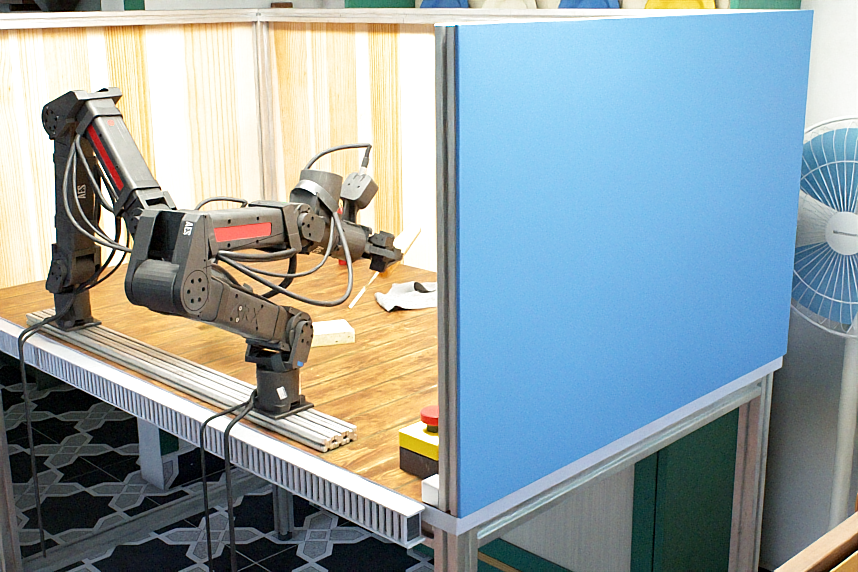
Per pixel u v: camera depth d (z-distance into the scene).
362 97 2.401
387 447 1.442
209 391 1.597
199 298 1.278
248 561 2.791
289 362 1.479
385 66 2.331
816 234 2.289
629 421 1.473
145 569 2.757
